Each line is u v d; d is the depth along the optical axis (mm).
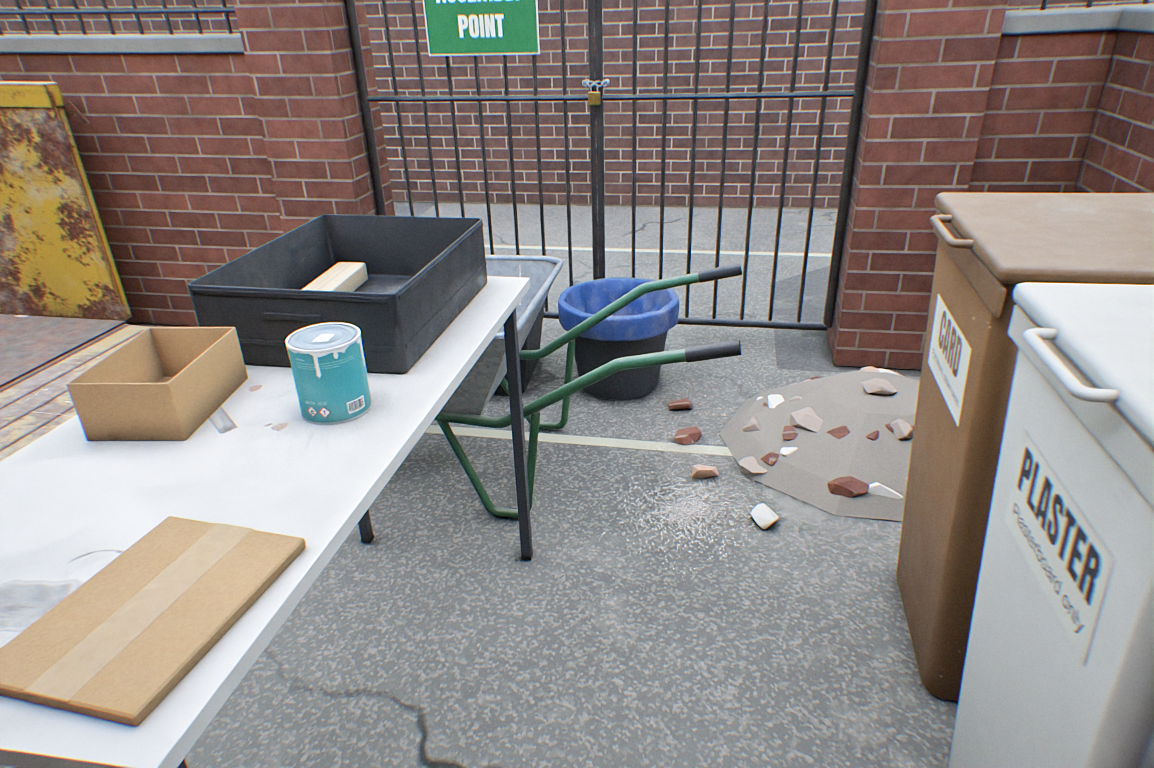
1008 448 1098
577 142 5138
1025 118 2473
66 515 924
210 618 740
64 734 647
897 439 2154
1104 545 827
